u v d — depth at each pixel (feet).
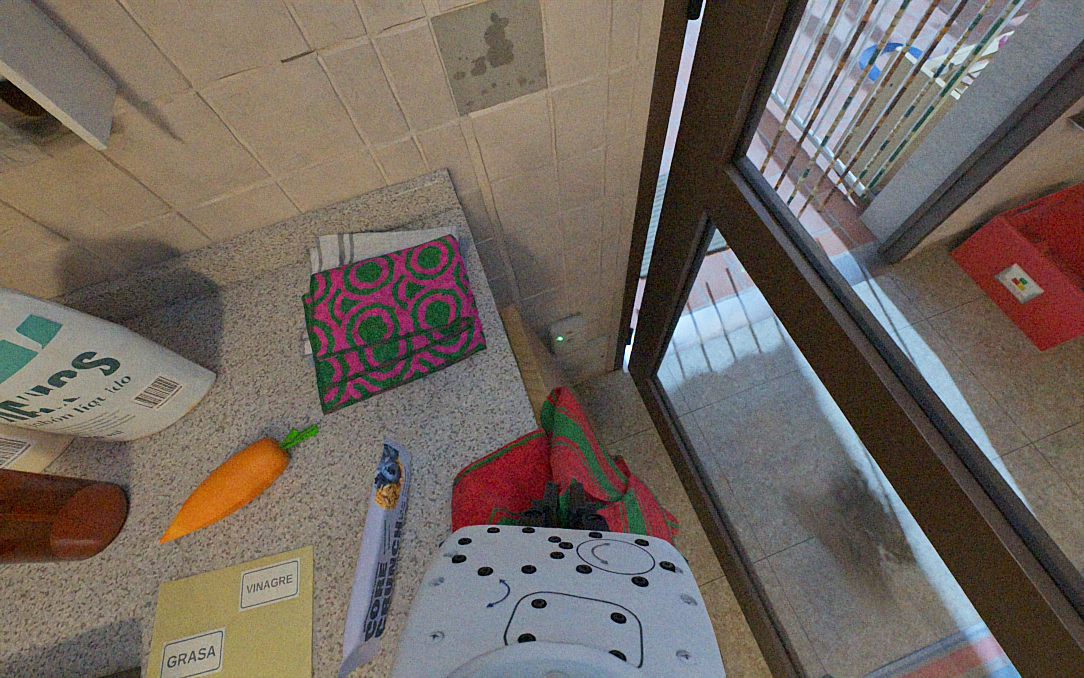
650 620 0.420
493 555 0.530
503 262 2.335
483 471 1.314
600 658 0.311
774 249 1.554
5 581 1.310
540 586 0.460
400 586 1.218
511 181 1.864
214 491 1.237
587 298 2.996
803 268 1.468
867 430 1.416
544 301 2.826
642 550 0.566
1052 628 1.043
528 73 1.501
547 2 1.316
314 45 1.206
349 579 1.236
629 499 1.161
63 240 1.412
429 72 1.368
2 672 1.207
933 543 1.311
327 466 1.379
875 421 1.368
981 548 1.156
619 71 1.600
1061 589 1.037
